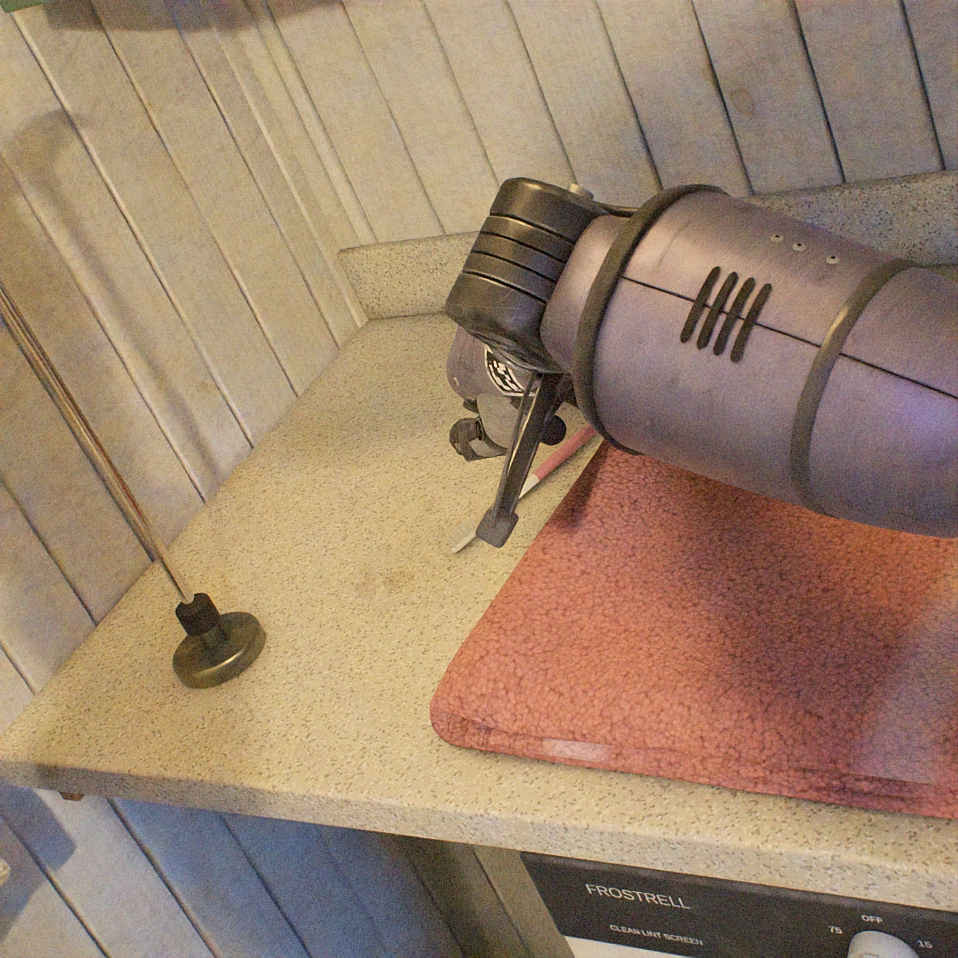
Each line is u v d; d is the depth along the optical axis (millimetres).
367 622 1264
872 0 1277
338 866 1683
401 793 1087
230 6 1554
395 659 1211
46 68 1394
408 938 1767
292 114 1603
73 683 1354
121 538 1446
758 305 760
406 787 1090
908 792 909
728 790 979
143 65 1481
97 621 1426
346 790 1111
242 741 1201
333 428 1550
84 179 1422
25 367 1365
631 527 1168
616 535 1164
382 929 1732
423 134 1555
